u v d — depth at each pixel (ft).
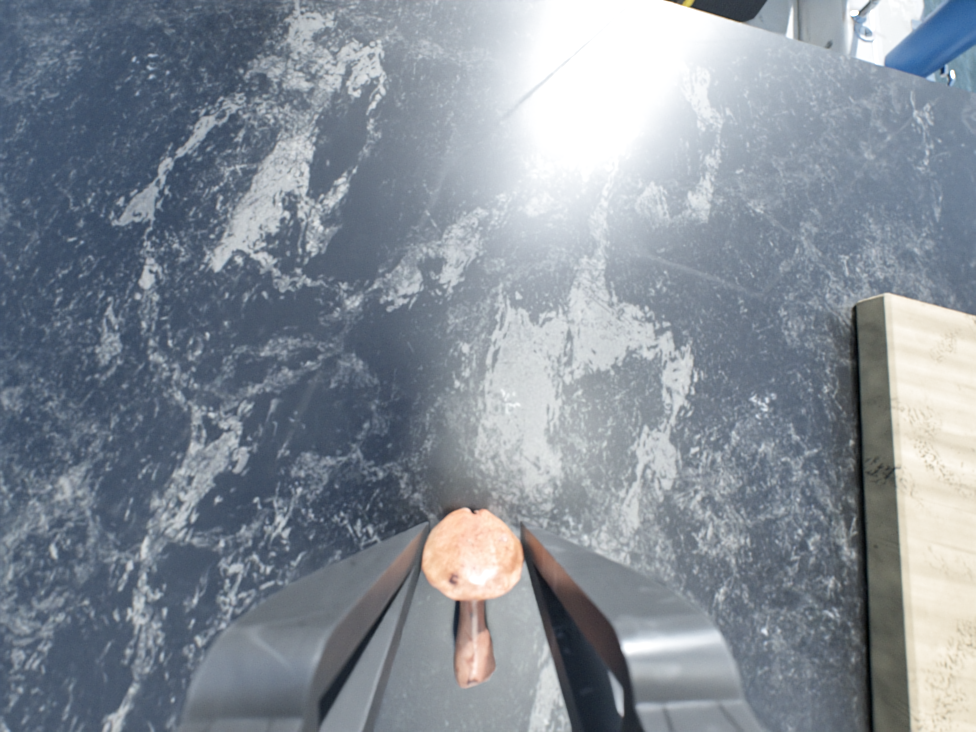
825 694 0.422
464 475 0.439
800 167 0.612
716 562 0.445
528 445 0.456
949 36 3.008
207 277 0.465
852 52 3.445
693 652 0.173
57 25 0.531
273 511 0.409
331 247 0.492
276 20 0.574
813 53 0.683
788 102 0.646
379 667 0.258
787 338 0.530
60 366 0.422
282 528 0.406
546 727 0.387
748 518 0.462
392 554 0.294
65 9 0.539
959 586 0.421
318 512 0.414
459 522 0.376
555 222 0.537
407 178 0.529
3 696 0.348
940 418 0.471
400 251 0.501
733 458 0.479
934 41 3.086
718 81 0.640
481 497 0.435
